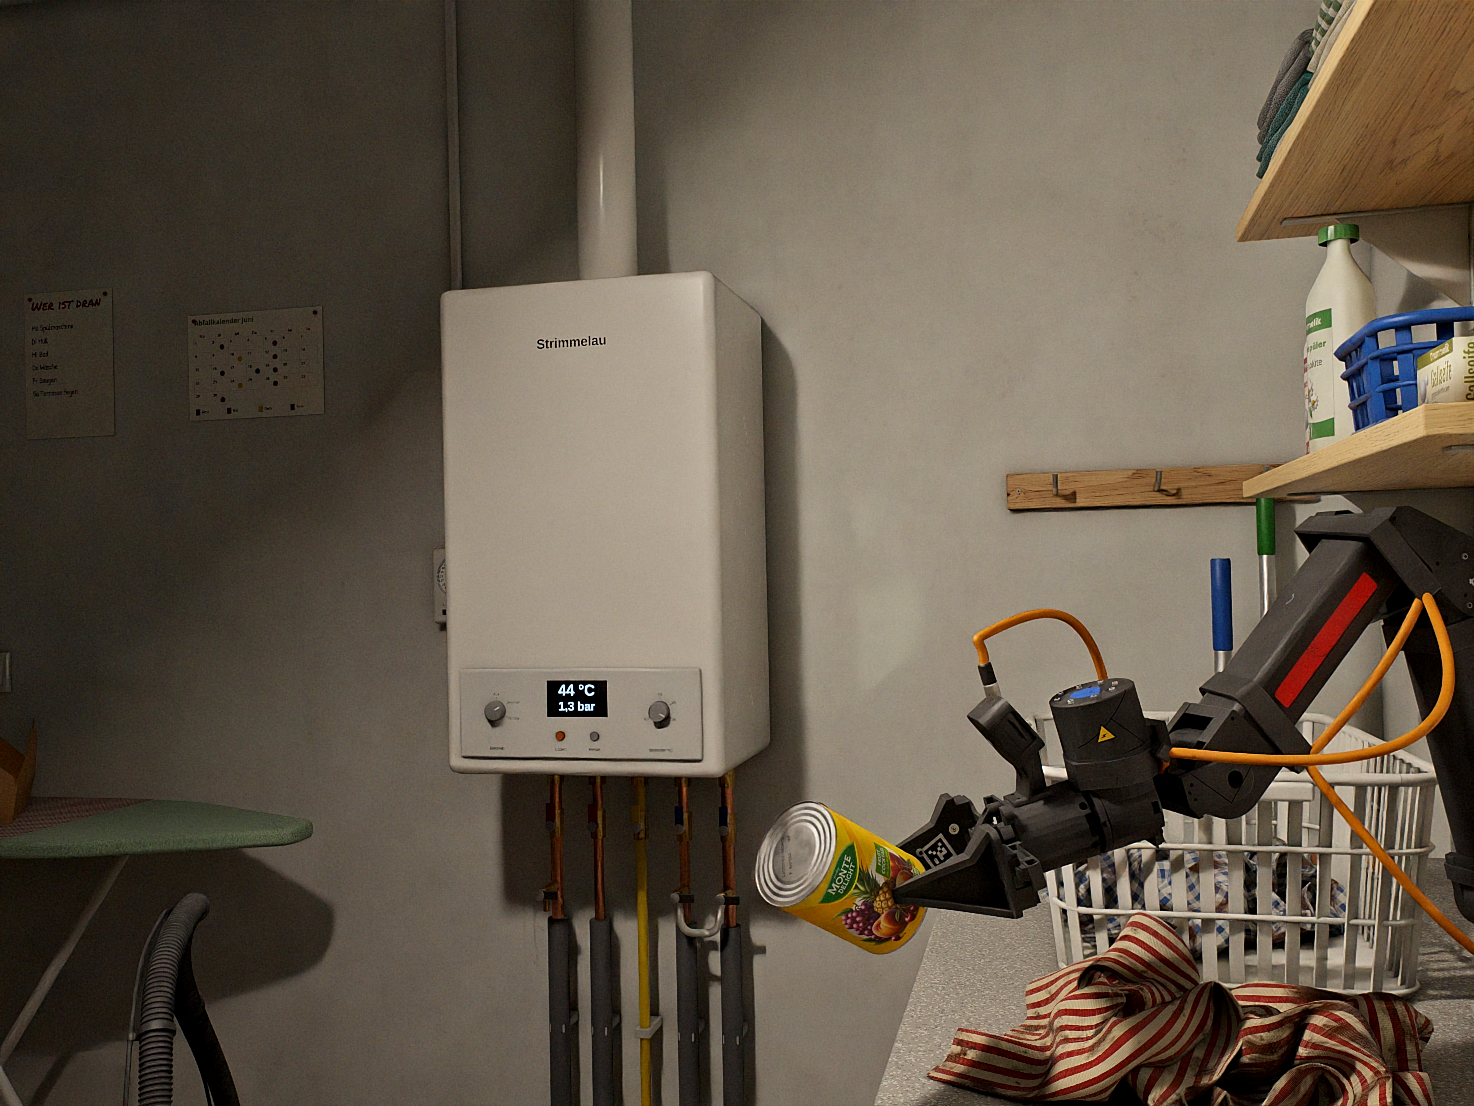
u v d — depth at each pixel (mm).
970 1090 947
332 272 2490
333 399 2488
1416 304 1789
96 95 2623
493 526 2026
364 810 2464
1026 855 879
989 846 871
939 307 2204
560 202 2376
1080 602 2143
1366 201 1523
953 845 977
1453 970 1202
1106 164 2139
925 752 2204
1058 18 2160
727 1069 2204
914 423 2213
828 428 2250
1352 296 1420
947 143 2203
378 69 2469
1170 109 2115
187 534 2564
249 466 2531
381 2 2468
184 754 2562
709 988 2294
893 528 2220
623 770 1972
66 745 2629
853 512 2238
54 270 2645
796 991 2256
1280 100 1498
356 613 2472
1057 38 2160
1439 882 1524
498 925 2395
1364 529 957
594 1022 2265
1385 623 1032
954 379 2197
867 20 2239
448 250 2430
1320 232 1474
